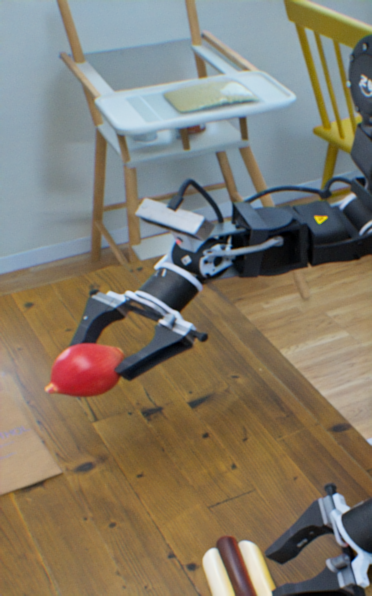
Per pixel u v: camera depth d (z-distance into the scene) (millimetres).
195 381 1165
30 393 1152
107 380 918
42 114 2321
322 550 937
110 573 919
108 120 1764
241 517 976
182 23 2116
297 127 2739
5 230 2524
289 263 1018
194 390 1150
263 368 1183
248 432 1085
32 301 1321
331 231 984
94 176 2340
